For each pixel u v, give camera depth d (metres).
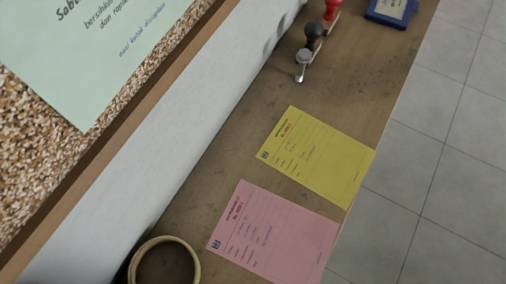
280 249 0.432
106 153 0.233
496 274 1.347
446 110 1.679
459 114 1.670
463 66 1.801
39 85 0.165
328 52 0.574
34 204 0.203
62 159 0.207
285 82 0.546
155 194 0.400
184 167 0.447
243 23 0.399
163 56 0.256
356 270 1.346
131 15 0.201
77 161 0.221
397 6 0.605
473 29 1.918
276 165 0.482
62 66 0.173
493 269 1.355
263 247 0.433
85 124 0.204
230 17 0.359
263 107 0.525
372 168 1.538
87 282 0.344
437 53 1.837
